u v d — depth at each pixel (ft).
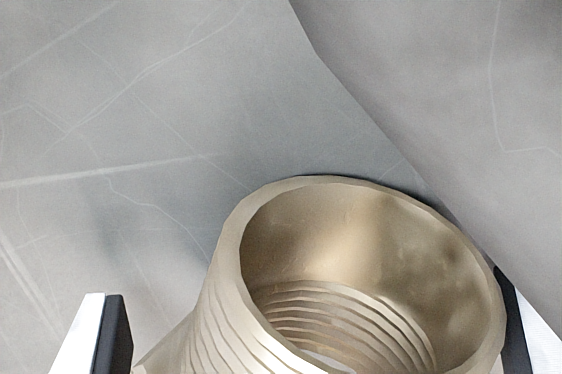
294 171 0.495
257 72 0.459
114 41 0.450
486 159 0.247
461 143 0.244
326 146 0.485
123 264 0.540
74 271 0.544
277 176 0.498
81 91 0.468
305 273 0.512
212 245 0.529
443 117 0.239
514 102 0.237
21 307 0.563
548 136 0.243
